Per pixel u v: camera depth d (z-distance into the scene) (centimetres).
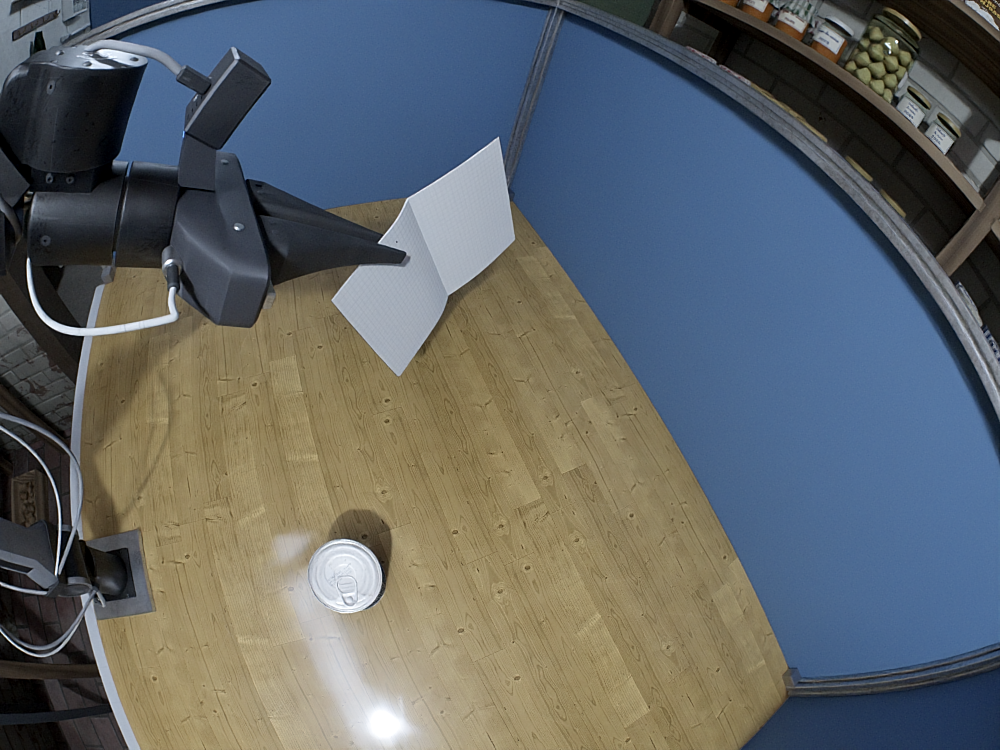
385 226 87.4
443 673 44.5
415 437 62.6
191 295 15.2
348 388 64.2
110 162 10.6
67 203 9.2
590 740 41.8
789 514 51.9
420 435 63.0
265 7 40.6
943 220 45.1
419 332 39.2
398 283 32.5
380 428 61.9
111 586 31.9
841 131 60.0
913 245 26.2
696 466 69.9
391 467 59.0
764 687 48.9
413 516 55.9
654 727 43.8
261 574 45.3
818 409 45.3
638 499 65.6
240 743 30.3
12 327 55.2
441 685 43.4
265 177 71.3
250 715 33.4
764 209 45.4
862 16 37.9
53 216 8.8
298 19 46.0
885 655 32.5
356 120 70.8
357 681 41.0
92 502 40.1
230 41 42.6
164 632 35.3
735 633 54.6
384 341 34.6
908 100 36.0
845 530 42.3
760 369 53.4
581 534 60.1
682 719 44.9
